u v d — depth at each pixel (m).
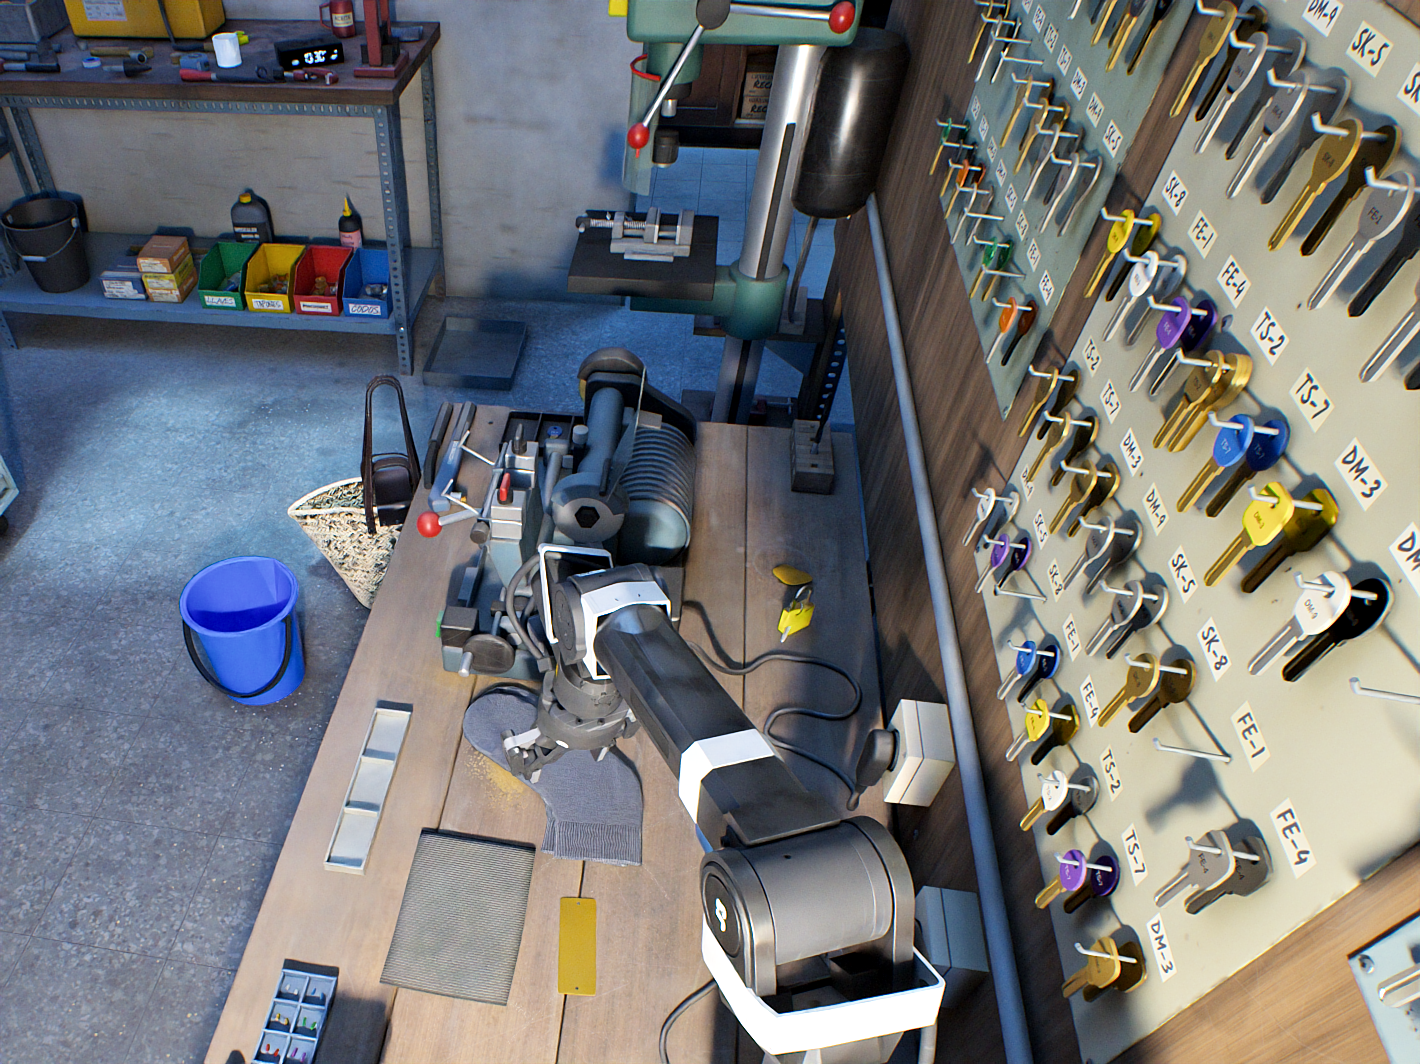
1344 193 0.413
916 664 0.957
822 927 0.431
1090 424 0.628
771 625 1.143
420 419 3.047
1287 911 0.402
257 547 2.668
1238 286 0.492
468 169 3.210
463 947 0.882
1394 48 0.399
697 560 1.220
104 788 2.148
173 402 3.161
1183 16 0.584
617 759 1.006
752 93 4.252
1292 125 0.465
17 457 2.989
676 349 3.273
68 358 3.369
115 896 1.969
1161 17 0.599
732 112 4.277
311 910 0.917
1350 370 0.406
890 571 1.098
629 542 1.102
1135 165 0.625
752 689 1.079
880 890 0.433
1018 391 0.776
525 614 0.786
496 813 0.982
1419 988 0.309
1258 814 0.428
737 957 0.444
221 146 3.297
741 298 1.568
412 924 0.899
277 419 3.074
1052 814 0.624
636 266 1.521
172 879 1.991
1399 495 0.371
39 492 2.867
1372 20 0.415
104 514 2.787
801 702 1.064
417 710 1.074
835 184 1.392
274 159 3.299
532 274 3.450
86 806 2.117
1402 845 0.349
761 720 1.050
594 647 0.626
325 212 3.410
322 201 3.382
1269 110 0.446
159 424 3.080
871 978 0.463
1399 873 0.350
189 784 2.147
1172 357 0.535
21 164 3.458
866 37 1.304
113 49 2.764
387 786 0.993
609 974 0.866
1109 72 0.680
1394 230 0.390
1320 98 0.438
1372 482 0.385
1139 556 0.556
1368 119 0.412
